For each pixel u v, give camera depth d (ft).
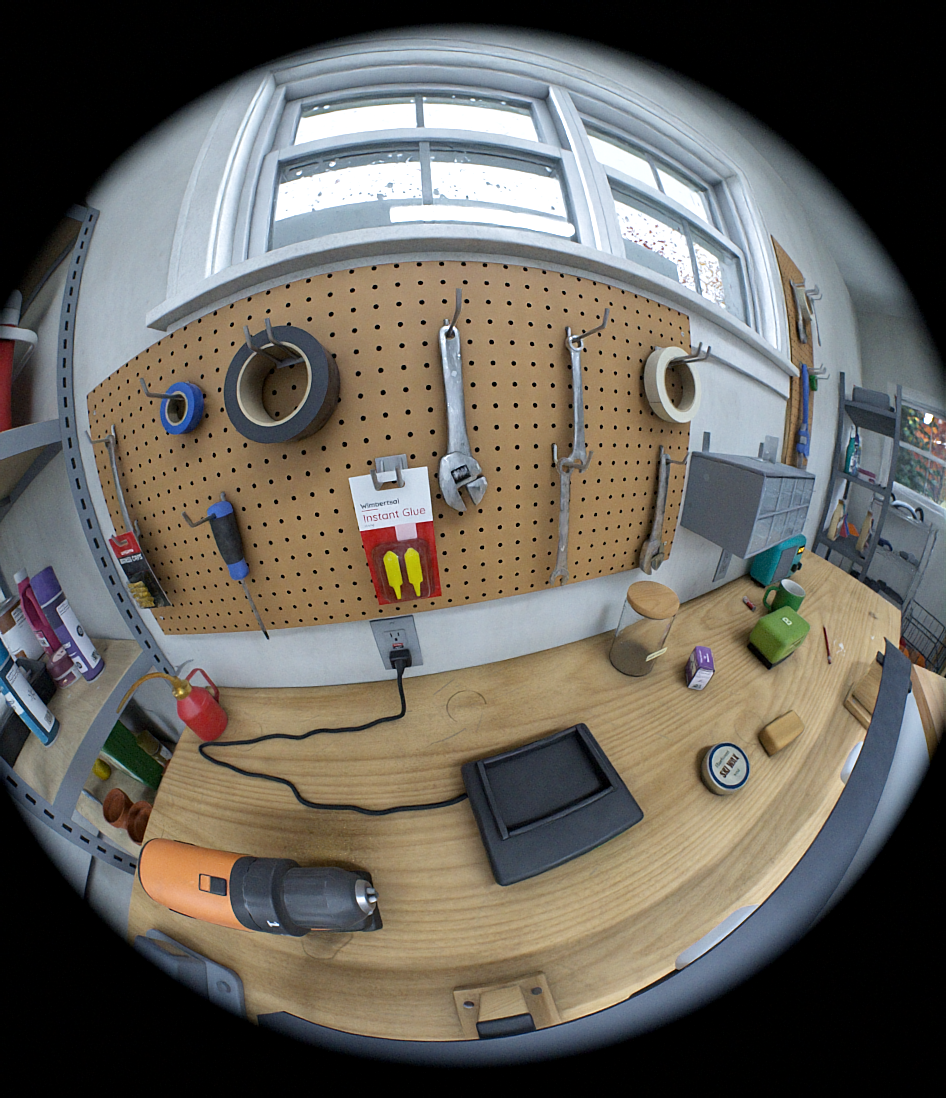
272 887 0.201
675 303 0.885
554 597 1.531
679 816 0.616
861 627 0.818
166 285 0.467
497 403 0.991
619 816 0.630
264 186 0.448
